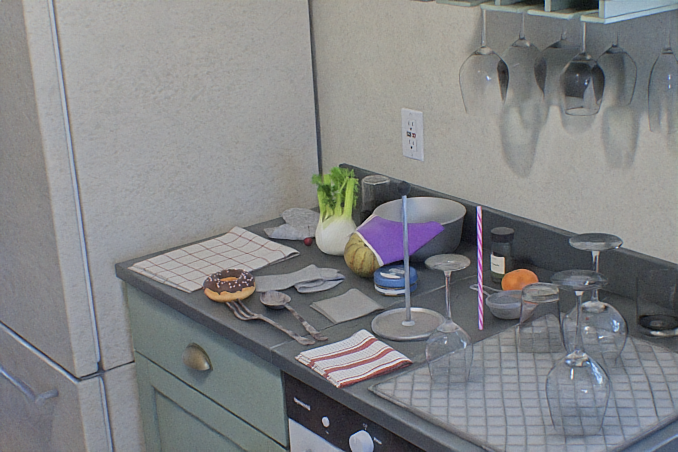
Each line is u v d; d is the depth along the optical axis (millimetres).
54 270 2544
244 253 2516
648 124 2077
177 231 2668
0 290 2872
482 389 1857
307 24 2755
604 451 1656
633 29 2052
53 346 2667
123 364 2673
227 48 2635
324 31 2783
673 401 1785
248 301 2274
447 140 2523
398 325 2112
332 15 2742
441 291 2269
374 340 2035
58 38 2392
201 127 2642
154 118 2563
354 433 1941
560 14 1807
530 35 2252
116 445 2703
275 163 2792
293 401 2079
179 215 2661
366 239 2320
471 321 2126
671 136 2043
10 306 2841
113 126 2506
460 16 2395
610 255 2196
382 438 1877
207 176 2683
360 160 2794
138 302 2513
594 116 2173
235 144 2709
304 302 2254
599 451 1656
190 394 2417
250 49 2673
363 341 2041
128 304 2558
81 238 2536
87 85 2447
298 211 2755
